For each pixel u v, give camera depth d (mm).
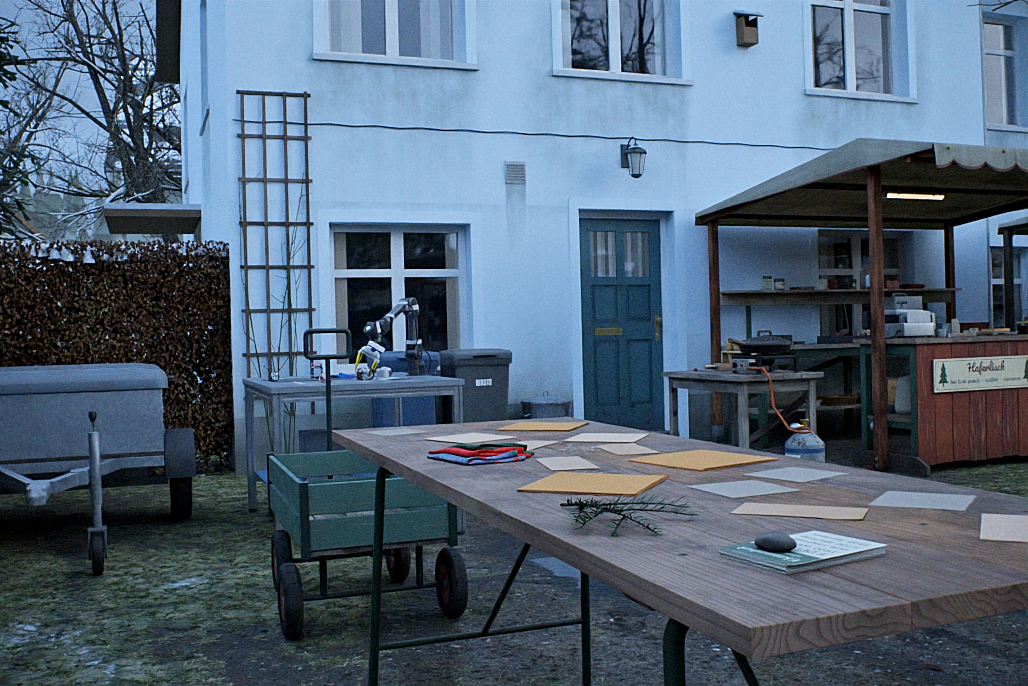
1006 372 6773
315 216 7680
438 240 8207
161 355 7418
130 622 3571
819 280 8939
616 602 3702
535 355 8307
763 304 8829
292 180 7606
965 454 6662
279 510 3778
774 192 7628
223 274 7481
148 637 3386
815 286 8965
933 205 8862
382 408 7365
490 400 7632
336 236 7916
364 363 7992
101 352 7196
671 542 1191
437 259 8204
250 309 7496
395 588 3488
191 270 7397
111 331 7237
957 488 1507
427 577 4160
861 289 9030
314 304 7676
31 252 7057
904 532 1205
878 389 6731
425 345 8167
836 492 1507
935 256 9782
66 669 3060
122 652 3195
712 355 8705
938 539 1159
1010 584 951
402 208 7918
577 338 8432
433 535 3380
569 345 8414
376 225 8002
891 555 1088
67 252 7113
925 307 9490
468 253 8181
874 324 6751
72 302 7196
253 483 5813
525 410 7924
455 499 1645
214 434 7474
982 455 6716
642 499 1407
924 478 6385
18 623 3573
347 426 7758
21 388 4651
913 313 6799
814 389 6074
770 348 6015
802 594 943
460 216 8077
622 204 8581
